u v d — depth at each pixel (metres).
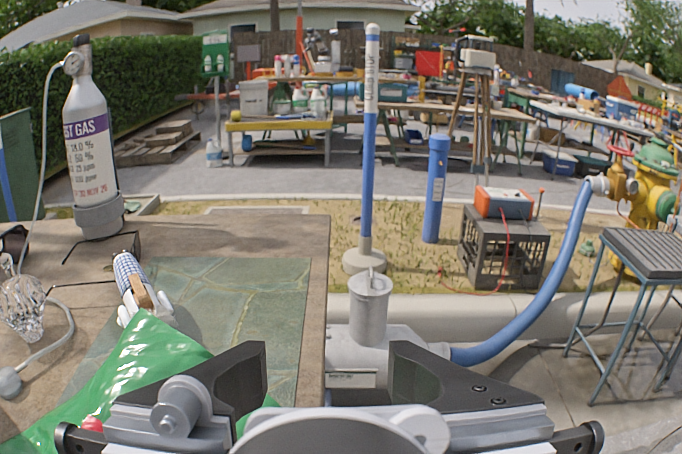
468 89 3.849
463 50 2.066
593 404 1.322
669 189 1.543
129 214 2.405
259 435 0.086
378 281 1.216
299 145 4.112
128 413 0.112
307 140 4.147
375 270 1.872
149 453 0.102
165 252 0.545
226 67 3.722
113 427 0.105
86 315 0.410
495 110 3.892
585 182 1.699
